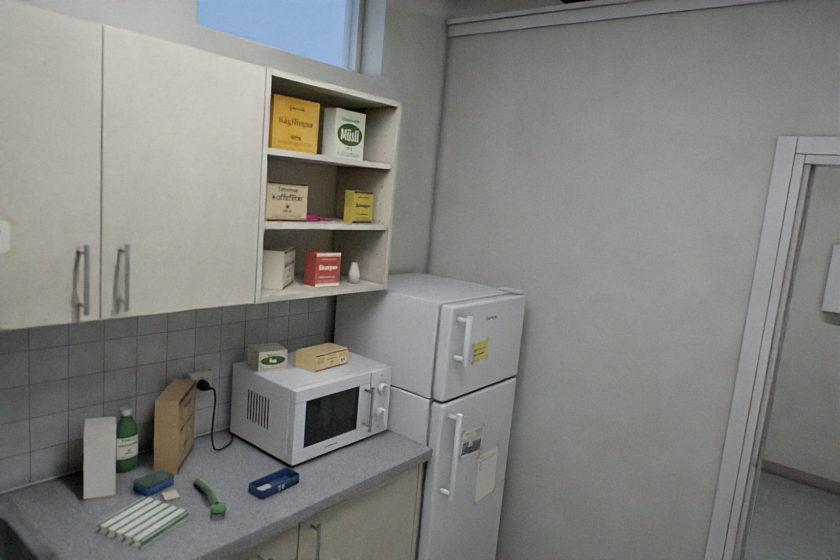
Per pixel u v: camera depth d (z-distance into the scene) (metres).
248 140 1.696
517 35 2.602
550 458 2.623
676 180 2.221
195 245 1.620
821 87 1.922
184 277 1.610
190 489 1.748
